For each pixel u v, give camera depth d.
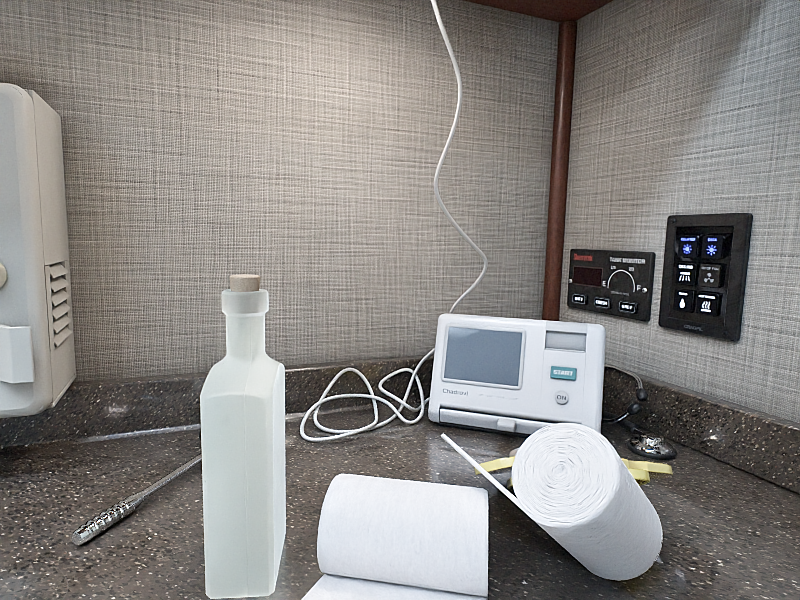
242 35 0.548
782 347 0.465
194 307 0.564
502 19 0.666
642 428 0.588
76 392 0.512
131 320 0.541
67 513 0.387
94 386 0.518
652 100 0.585
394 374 0.641
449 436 0.552
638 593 0.312
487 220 0.694
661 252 0.580
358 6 0.592
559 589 0.314
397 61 0.618
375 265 0.640
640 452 0.511
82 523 0.374
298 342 0.614
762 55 0.474
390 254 0.646
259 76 0.560
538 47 0.692
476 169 0.678
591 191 0.676
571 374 0.534
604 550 0.283
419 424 0.585
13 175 0.388
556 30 0.699
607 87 0.646
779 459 0.452
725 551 0.356
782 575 0.332
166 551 0.343
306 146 0.589
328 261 0.616
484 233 0.695
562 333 0.552
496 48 0.667
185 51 0.529
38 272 0.405
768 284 0.475
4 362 0.391
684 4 0.545
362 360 0.642
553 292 0.734
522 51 0.683
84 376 0.530
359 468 0.472
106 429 0.526
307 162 0.592
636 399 0.594
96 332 0.530
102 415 0.523
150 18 0.514
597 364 0.532
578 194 0.698
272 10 0.557
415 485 0.316
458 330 0.584
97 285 0.525
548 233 0.731
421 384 0.664
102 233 0.521
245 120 0.560
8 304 0.396
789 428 0.443
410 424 0.585
